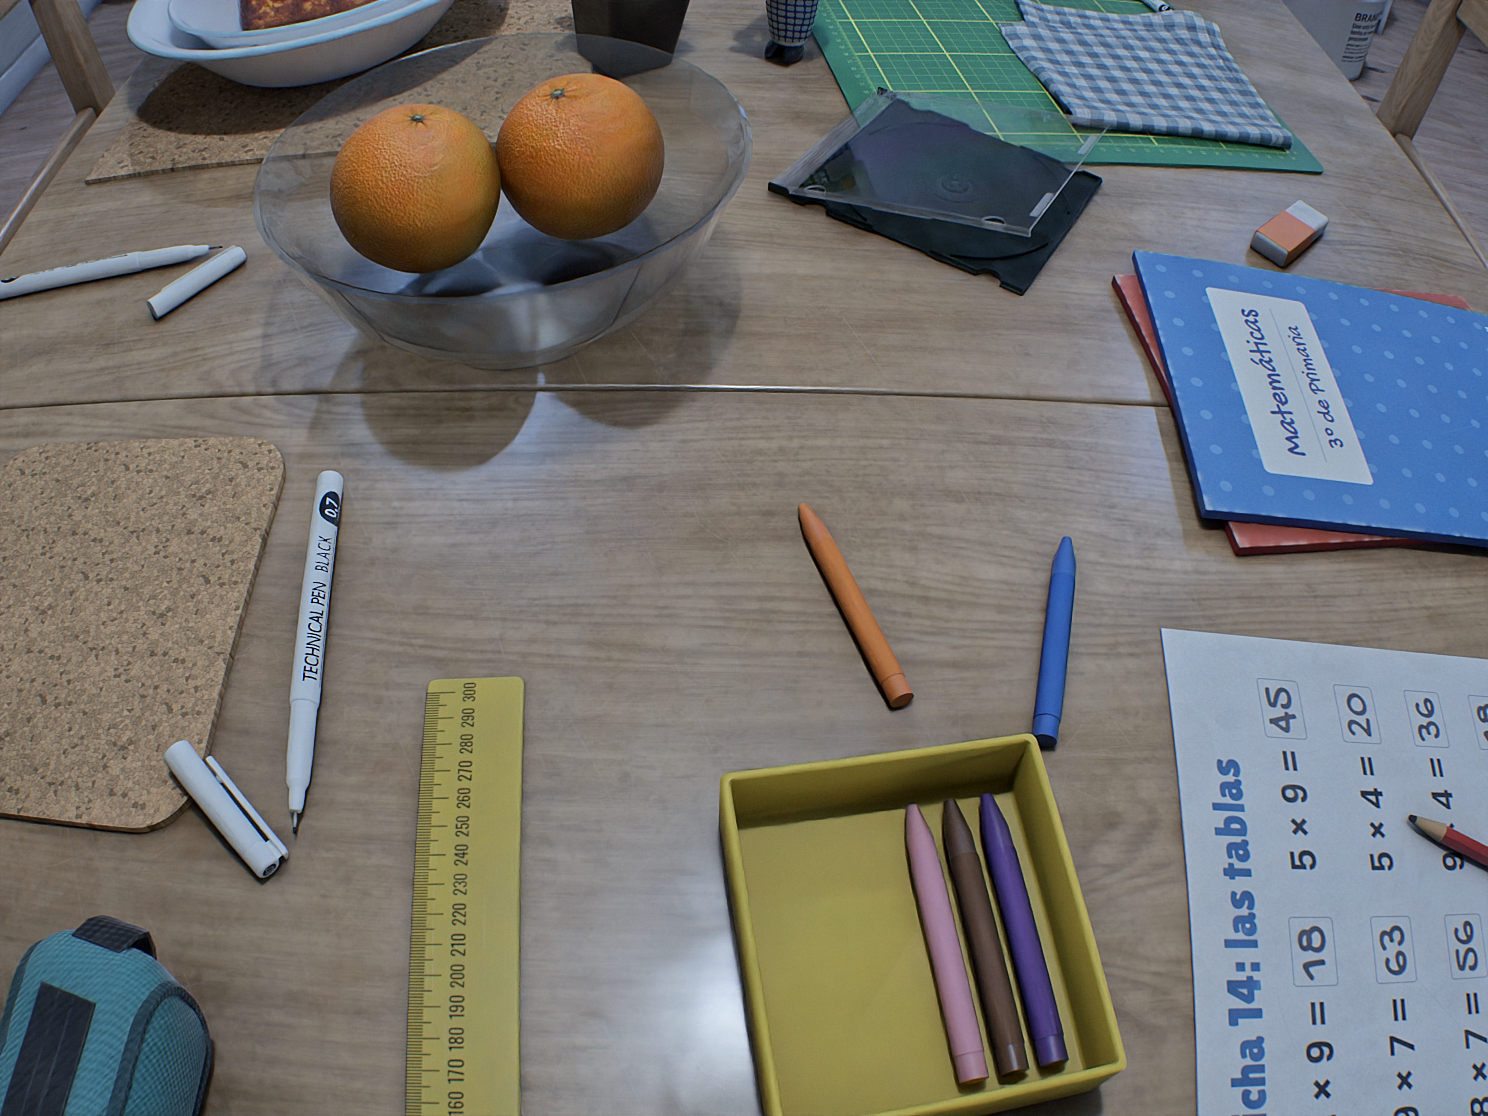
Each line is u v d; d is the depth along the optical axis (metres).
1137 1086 0.305
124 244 0.541
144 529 0.419
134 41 0.565
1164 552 0.426
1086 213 0.561
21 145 2.011
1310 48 0.729
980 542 0.427
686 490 0.439
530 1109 0.301
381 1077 0.304
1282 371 0.476
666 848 0.352
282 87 0.631
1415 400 0.470
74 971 0.264
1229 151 0.609
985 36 0.678
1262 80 0.681
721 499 0.437
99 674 0.378
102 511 0.424
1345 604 0.412
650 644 0.397
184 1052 0.276
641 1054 0.312
